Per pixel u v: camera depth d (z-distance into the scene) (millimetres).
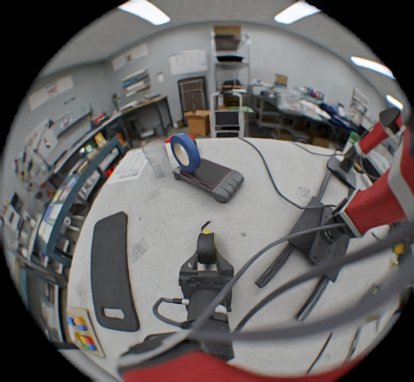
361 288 135
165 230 329
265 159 493
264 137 2184
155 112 2443
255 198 375
